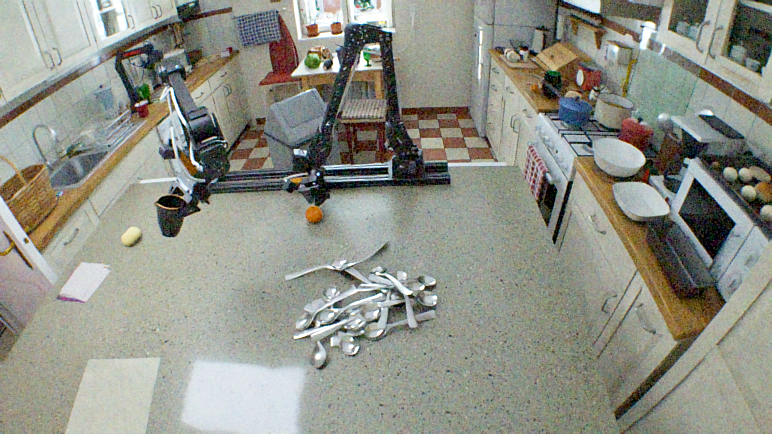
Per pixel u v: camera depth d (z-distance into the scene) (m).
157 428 0.706
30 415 0.677
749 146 0.991
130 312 0.977
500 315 0.941
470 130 3.589
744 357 0.588
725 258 0.844
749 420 0.538
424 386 0.803
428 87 3.731
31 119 1.598
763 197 0.772
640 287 1.049
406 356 0.867
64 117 1.873
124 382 0.792
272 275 1.089
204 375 0.828
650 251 1.040
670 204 1.186
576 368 0.798
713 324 0.704
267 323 0.955
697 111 1.274
